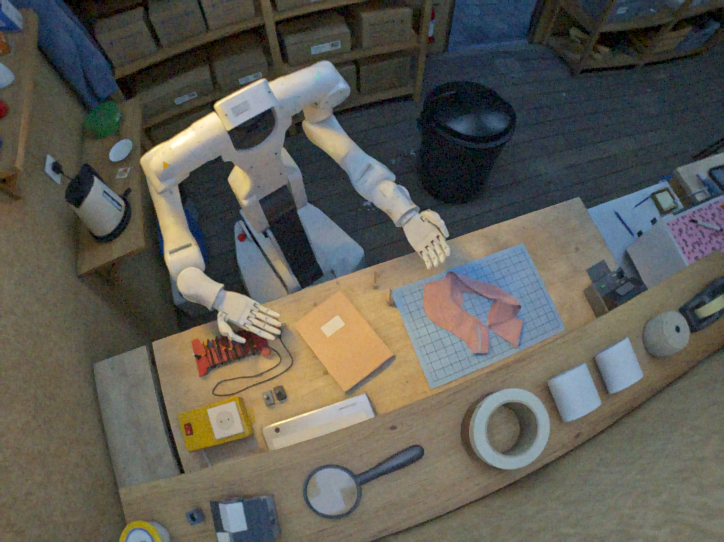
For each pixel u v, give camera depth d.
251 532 0.431
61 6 1.131
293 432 0.989
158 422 1.006
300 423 0.998
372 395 1.047
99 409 1.010
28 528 0.637
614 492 0.311
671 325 0.546
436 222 0.987
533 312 1.126
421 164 2.219
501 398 0.512
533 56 2.880
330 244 1.788
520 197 2.329
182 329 2.027
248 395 1.044
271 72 2.030
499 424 0.567
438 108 1.808
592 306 1.118
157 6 1.442
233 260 2.174
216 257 2.181
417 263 1.186
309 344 1.082
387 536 0.508
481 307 1.133
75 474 0.787
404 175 2.376
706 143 2.604
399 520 0.516
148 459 0.963
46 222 0.998
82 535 0.736
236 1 1.530
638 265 1.255
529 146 2.483
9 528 0.611
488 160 1.914
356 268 1.782
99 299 1.244
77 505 0.754
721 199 1.114
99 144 1.330
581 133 2.554
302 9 1.671
